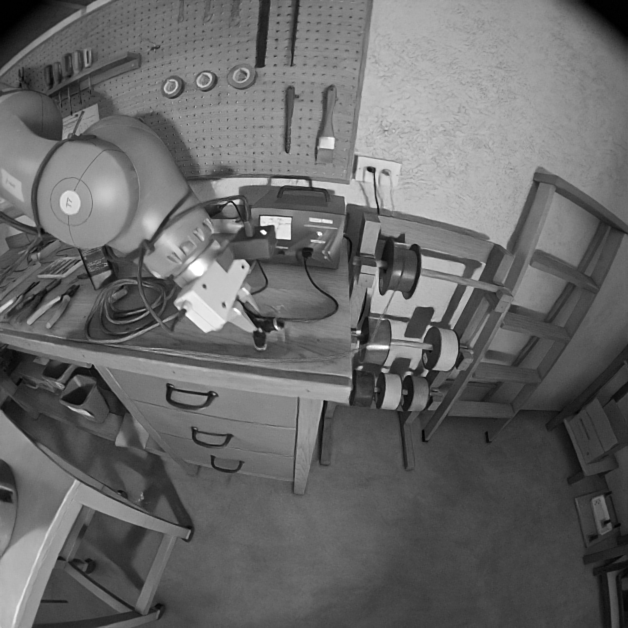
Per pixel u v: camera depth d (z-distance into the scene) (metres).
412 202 0.669
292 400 0.480
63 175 0.119
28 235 0.724
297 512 0.969
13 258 0.665
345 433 1.249
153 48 0.321
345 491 1.047
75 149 0.114
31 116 0.094
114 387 0.535
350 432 1.255
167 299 0.460
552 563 0.716
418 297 0.912
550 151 0.443
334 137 0.544
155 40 0.305
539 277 0.759
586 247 0.616
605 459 0.941
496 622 0.581
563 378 1.147
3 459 0.284
